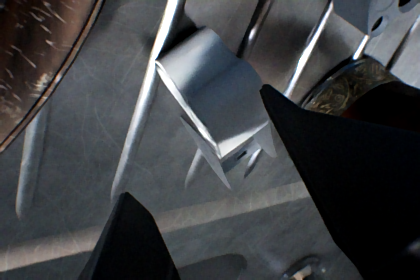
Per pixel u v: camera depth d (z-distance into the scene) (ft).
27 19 0.422
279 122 0.316
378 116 0.763
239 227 1.007
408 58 0.995
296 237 1.246
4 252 0.660
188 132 0.733
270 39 0.700
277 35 0.703
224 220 0.947
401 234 0.168
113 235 0.381
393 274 0.166
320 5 0.715
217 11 0.605
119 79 0.586
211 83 0.518
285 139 0.294
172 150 0.739
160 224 0.835
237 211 0.957
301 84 0.825
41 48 0.420
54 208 0.670
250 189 0.969
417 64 1.039
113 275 0.352
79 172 0.652
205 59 0.547
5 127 0.433
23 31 0.424
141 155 0.704
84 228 0.740
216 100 0.508
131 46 0.564
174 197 0.828
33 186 0.608
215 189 0.890
